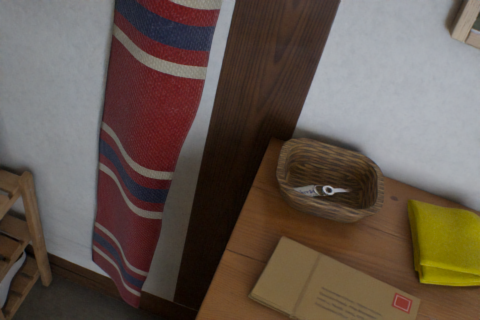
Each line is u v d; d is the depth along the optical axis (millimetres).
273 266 651
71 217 1253
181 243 1173
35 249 1336
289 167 788
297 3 666
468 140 727
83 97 934
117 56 772
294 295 625
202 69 731
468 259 697
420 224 732
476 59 629
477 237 729
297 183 775
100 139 959
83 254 1371
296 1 665
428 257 689
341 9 652
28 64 916
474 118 696
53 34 844
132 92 772
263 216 726
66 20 813
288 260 662
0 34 881
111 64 799
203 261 1195
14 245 1239
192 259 1204
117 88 818
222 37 748
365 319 614
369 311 623
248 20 711
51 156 1099
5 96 1004
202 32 682
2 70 951
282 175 720
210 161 947
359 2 635
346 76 726
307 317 605
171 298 1384
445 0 588
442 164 777
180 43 681
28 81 950
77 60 872
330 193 765
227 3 703
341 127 796
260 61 756
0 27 869
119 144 899
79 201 1189
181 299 1367
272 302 613
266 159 811
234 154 914
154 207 951
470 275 684
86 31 818
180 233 1145
